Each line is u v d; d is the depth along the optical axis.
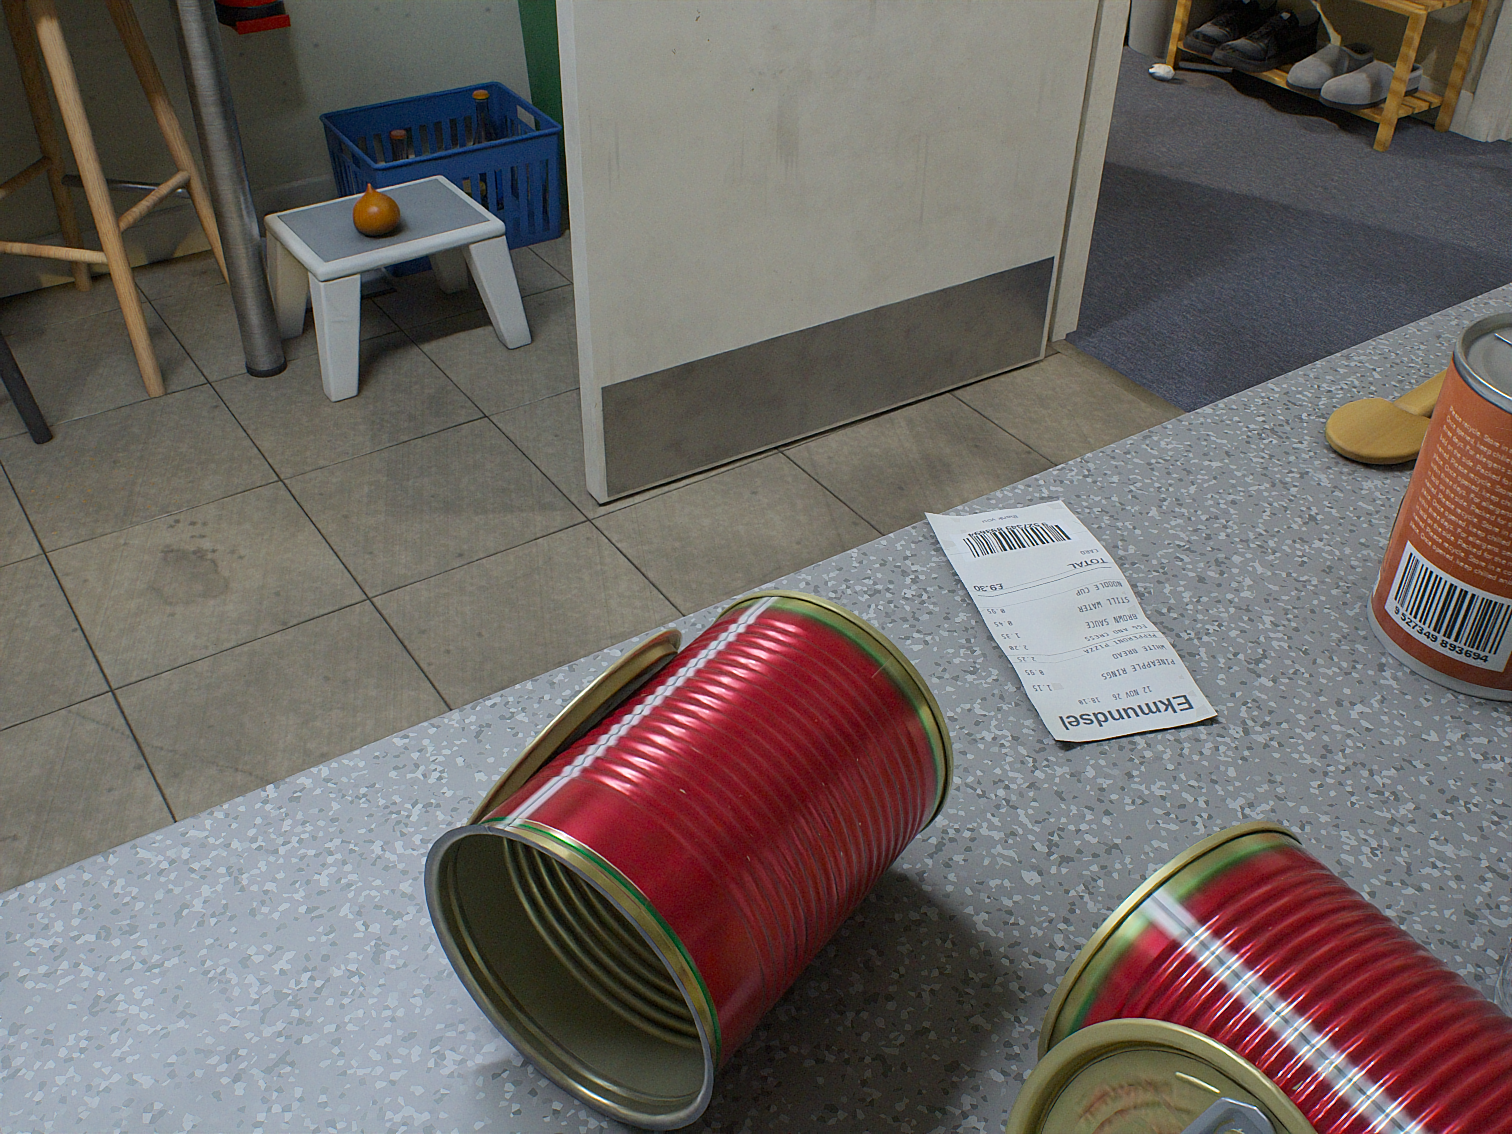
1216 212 3.023
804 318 2.179
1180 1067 0.315
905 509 2.172
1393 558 0.523
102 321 2.581
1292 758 0.486
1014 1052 0.396
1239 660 0.525
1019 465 2.269
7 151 2.541
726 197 1.991
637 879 0.333
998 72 2.131
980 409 2.398
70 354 2.489
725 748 0.366
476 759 0.479
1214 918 0.328
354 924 0.426
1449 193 3.117
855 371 2.290
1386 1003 0.308
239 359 2.486
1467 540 0.486
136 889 0.435
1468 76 3.338
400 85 2.873
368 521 2.126
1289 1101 0.292
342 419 2.342
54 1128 0.374
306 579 2.017
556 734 0.385
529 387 2.429
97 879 0.438
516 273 2.755
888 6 1.970
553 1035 0.392
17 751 1.749
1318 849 0.455
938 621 0.539
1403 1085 0.295
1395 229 2.971
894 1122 0.379
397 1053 0.393
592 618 1.961
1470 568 0.489
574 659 1.895
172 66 2.621
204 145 2.209
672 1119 0.358
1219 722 0.499
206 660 1.882
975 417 2.378
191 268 2.749
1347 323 2.652
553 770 0.367
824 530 2.127
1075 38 2.176
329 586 2.005
